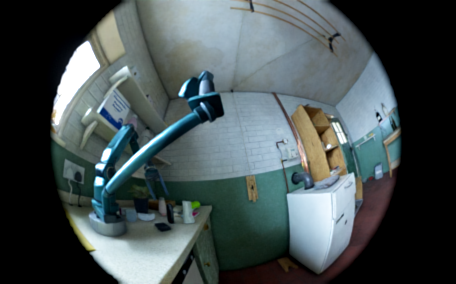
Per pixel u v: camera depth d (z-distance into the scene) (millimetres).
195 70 1033
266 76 1198
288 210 775
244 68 1082
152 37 451
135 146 372
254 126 1190
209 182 909
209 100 160
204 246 374
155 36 457
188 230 274
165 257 92
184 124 154
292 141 1122
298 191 749
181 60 856
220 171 958
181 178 909
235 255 568
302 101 1516
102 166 143
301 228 494
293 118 1236
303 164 932
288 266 282
